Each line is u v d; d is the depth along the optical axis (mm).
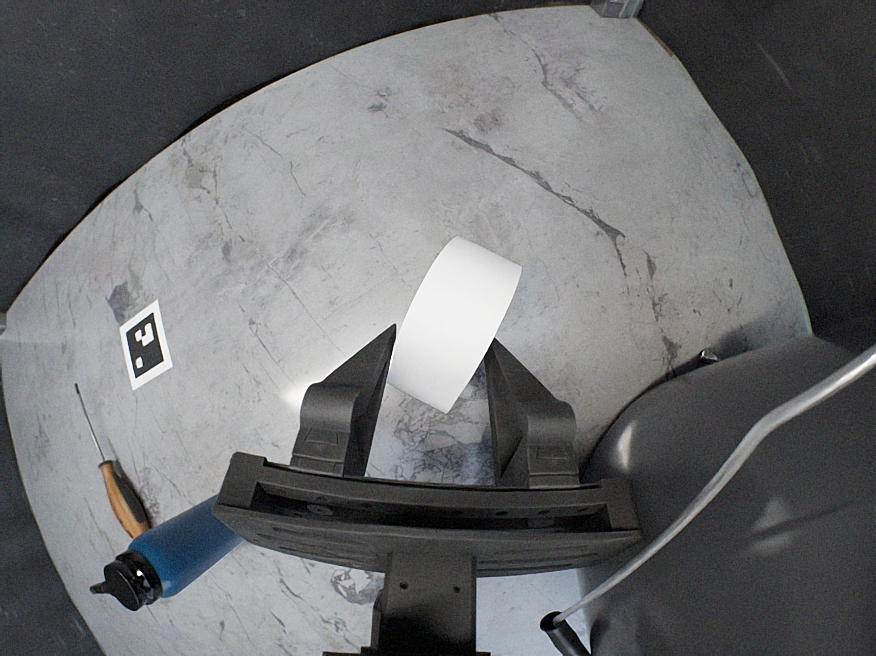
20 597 152
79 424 264
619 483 107
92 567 250
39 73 102
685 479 99
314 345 253
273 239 262
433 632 74
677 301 240
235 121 277
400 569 89
